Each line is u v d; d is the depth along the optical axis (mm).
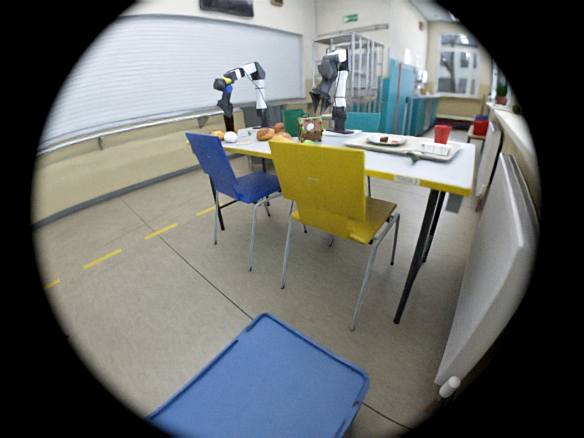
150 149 2892
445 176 644
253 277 1341
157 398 745
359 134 1316
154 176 3031
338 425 446
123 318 1091
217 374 572
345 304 1127
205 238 1748
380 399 721
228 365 595
